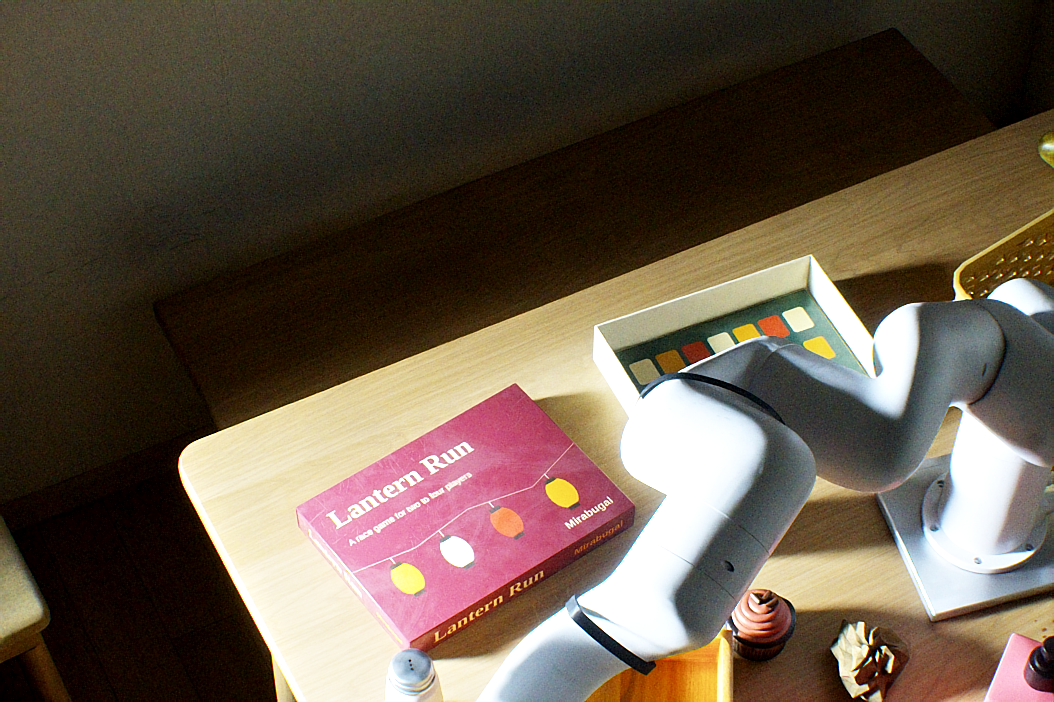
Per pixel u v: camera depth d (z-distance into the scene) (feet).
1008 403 5.071
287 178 8.390
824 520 6.284
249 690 8.542
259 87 7.950
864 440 4.698
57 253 8.039
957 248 7.070
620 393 6.563
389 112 8.408
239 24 7.665
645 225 8.464
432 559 6.058
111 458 9.096
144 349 8.696
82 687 8.538
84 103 7.559
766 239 7.094
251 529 6.261
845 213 7.182
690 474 4.557
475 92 8.574
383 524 6.144
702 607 4.438
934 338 4.820
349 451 6.467
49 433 8.771
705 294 6.713
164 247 8.319
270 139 8.182
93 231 8.054
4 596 7.114
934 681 5.885
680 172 8.676
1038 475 5.811
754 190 8.605
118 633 8.727
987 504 5.910
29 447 8.770
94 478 9.104
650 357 6.700
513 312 8.138
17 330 8.230
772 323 6.801
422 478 6.261
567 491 6.228
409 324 8.095
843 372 4.844
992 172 7.330
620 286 6.943
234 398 7.840
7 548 7.260
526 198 8.568
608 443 6.490
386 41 8.110
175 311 8.142
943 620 6.030
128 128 7.760
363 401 6.604
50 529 9.098
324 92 8.144
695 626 4.442
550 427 6.395
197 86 7.784
